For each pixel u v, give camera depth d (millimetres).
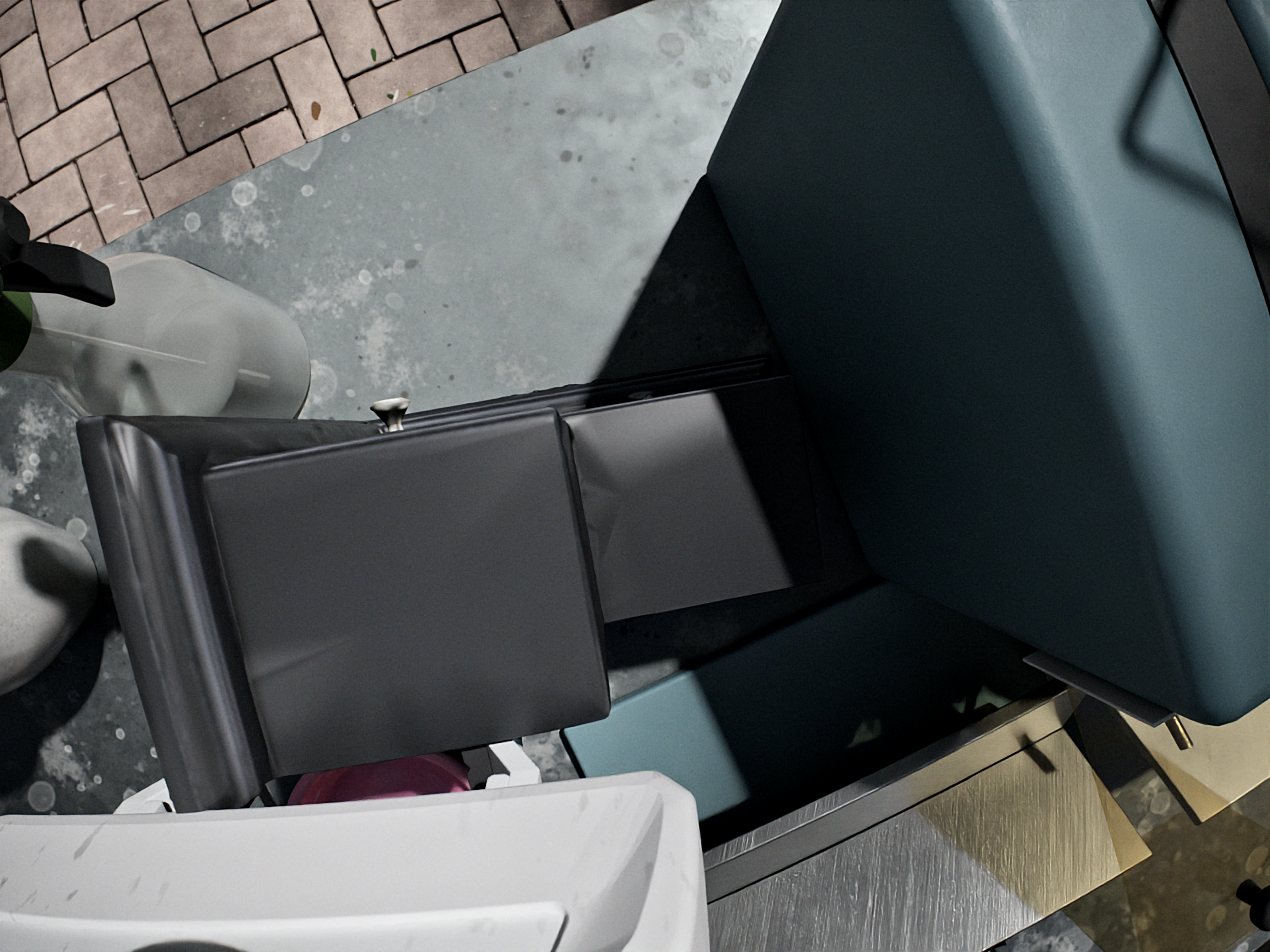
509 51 1229
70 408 264
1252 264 163
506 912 136
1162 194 158
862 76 203
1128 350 162
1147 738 366
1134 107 156
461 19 1218
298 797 372
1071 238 160
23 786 388
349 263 382
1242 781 339
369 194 380
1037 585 235
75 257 188
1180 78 158
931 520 298
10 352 196
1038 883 340
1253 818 461
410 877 145
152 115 1184
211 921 135
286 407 365
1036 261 169
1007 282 183
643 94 388
